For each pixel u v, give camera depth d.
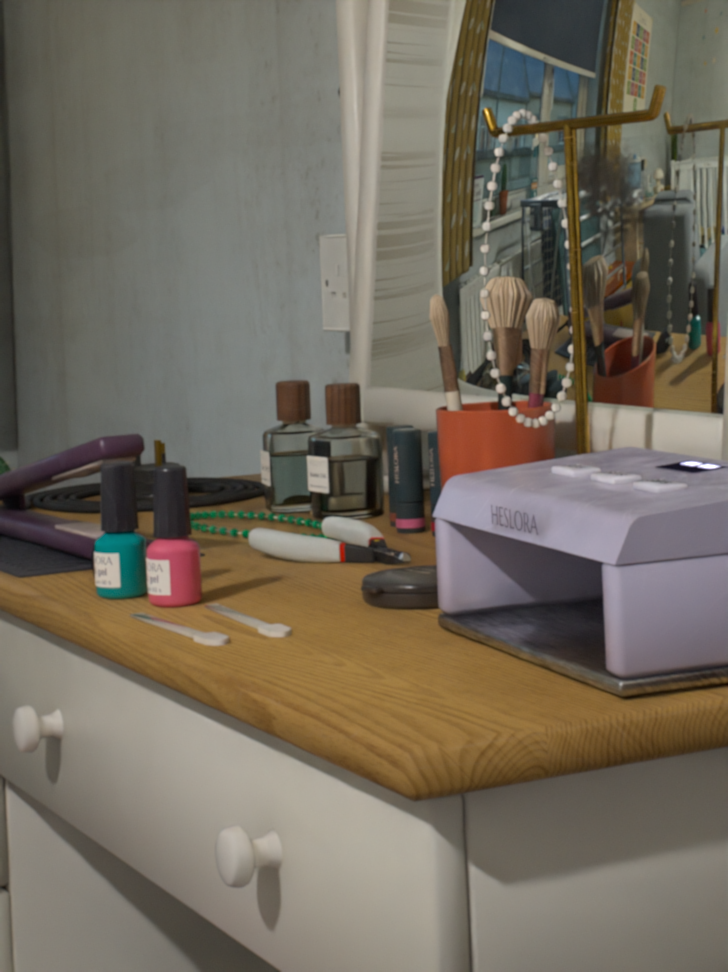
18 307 2.959
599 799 0.939
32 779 1.412
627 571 0.957
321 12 2.048
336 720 0.949
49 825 1.543
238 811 1.094
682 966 0.957
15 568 1.432
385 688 1.006
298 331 2.125
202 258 2.345
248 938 1.089
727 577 0.975
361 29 1.776
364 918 0.965
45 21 2.802
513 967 0.919
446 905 0.907
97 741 1.290
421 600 1.214
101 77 2.616
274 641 1.138
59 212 2.782
